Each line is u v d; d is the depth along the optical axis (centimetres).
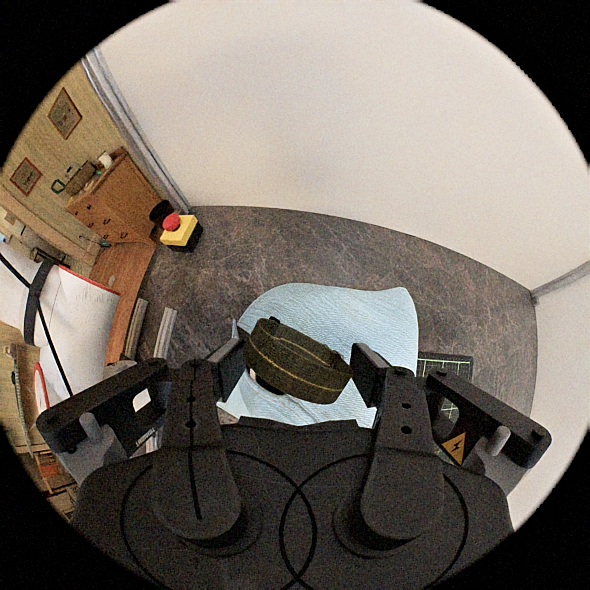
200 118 16.8
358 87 11.0
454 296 30.3
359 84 10.5
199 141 21.3
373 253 33.6
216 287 32.7
